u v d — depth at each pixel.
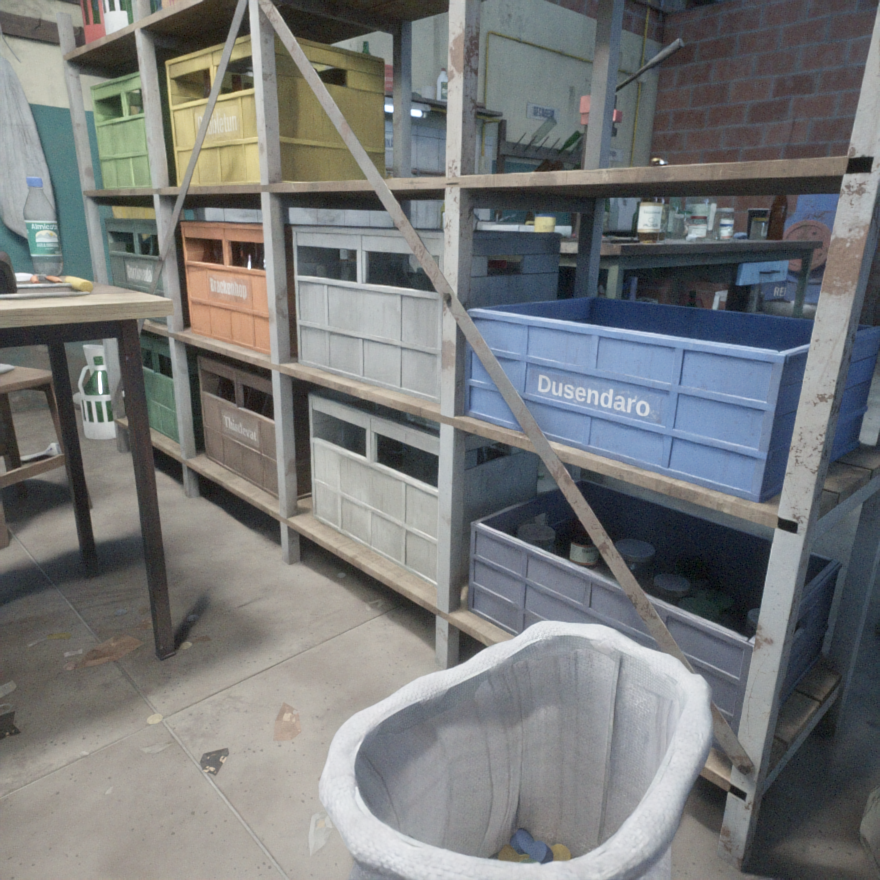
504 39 4.817
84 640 1.518
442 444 1.300
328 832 1.054
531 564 1.252
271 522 2.119
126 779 1.149
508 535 1.290
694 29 5.895
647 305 1.360
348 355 1.545
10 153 2.938
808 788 1.164
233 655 1.474
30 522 2.088
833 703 1.261
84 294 1.251
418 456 1.893
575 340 1.063
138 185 2.212
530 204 1.284
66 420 1.649
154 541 1.377
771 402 0.859
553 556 1.213
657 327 1.353
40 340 1.157
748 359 0.873
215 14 1.706
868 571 1.173
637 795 0.730
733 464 0.914
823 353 0.789
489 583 1.344
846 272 0.757
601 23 1.327
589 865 0.428
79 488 1.707
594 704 0.728
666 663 0.659
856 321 0.781
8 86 2.881
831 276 0.768
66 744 1.223
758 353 0.858
